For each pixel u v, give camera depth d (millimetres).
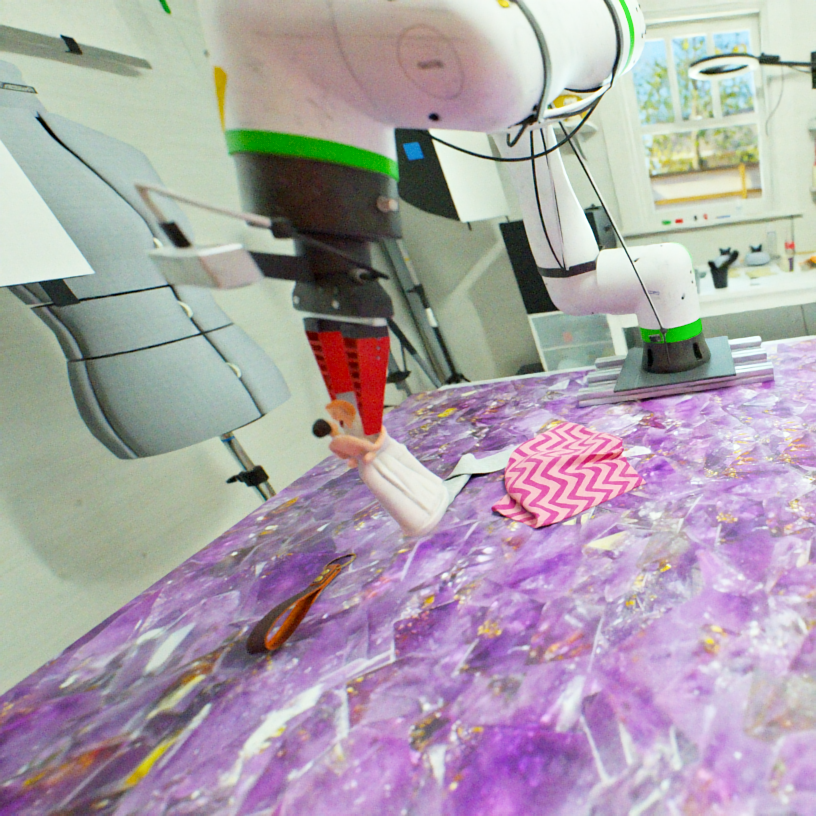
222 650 455
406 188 1653
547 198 782
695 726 342
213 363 992
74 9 1172
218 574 562
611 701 366
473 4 303
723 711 350
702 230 2439
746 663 383
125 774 356
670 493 611
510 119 358
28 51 1124
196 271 296
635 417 834
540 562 519
